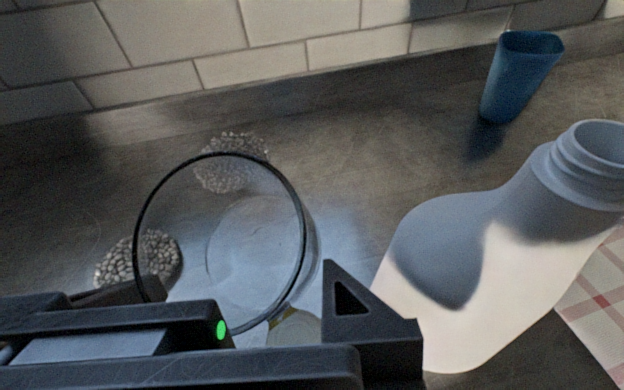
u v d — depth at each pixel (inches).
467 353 6.64
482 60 17.61
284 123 17.36
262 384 2.34
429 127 16.07
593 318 9.31
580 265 4.70
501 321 5.13
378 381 3.87
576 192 3.87
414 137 15.64
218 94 15.92
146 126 16.49
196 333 3.09
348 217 12.64
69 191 15.07
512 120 15.59
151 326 3.07
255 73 16.06
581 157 3.64
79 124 15.63
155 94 15.84
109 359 2.71
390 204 12.91
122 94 15.48
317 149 15.64
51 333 3.18
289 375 2.32
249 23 14.15
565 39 17.66
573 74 18.25
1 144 15.61
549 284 4.75
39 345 3.12
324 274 4.80
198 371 2.46
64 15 12.52
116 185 15.08
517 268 4.75
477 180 13.40
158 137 17.16
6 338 3.25
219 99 16.14
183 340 3.15
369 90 17.62
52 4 12.23
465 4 15.55
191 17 13.49
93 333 3.15
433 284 5.43
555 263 4.55
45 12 12.32
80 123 15.60
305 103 17.41
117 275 11.03
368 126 16.55
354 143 15.71
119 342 2.99
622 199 3.75
